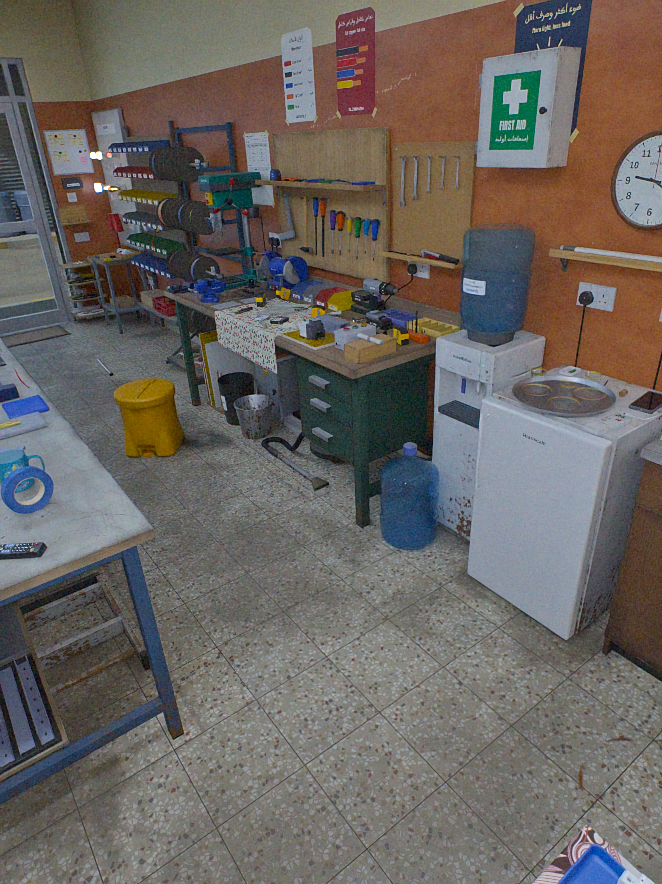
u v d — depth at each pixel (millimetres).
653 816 1616
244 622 2336
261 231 3988
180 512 3049
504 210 2399
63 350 5576
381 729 1890
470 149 2421
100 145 5887
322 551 2709
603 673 2040
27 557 1432
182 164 3985
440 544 2714
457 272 2704
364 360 2480
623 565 1905
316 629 2285
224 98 3841
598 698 1953
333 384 2655
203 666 2151
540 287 2376
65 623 2378
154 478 3371
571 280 2256
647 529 1793
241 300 3527
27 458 1722
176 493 3216
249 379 3974
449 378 2565
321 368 2707
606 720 1881
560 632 2129
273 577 2566
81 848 1613
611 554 2077
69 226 6104
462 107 2407
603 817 1620
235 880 1526
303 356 2694
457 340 2405
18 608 2188
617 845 1556
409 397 2792
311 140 3209
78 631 2301
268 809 1682
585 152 2060
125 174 5088
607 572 2116
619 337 2172
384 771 1766
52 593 2413
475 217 2526
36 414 2196
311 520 2931
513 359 2319
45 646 2240
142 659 2105
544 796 1678
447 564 2588
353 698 1999
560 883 801
